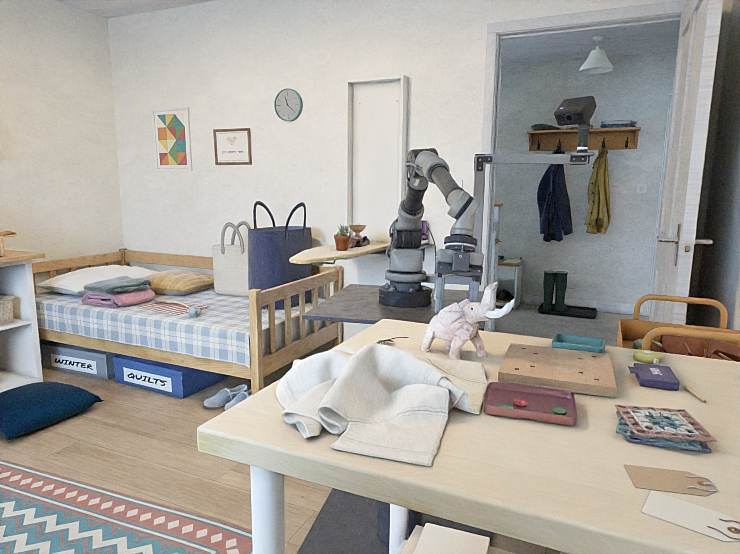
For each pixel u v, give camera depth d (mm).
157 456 2343
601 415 800
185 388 2979
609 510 565
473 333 1048
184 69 3652
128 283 3141
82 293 3293
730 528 535
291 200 3451
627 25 2567
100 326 3008
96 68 3821
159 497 2037
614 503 578
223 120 3580
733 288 1887
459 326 1047
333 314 1508
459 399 801
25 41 3353
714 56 1692
